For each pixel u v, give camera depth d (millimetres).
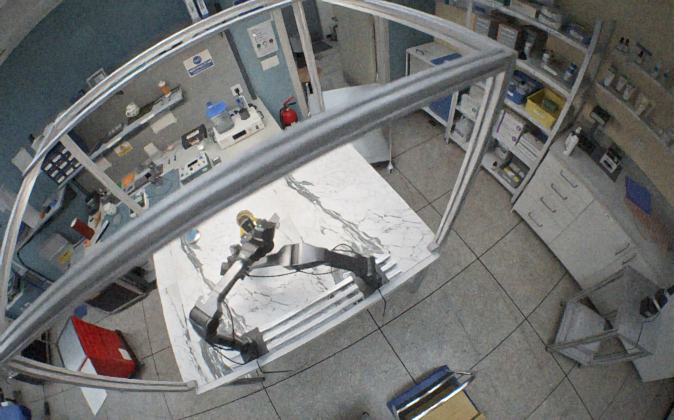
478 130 590
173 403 1579
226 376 955
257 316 1099
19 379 1129
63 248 1826
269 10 717
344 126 326
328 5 4221
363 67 2857
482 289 1831
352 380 1624
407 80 359
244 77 1893
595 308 1475
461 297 1831
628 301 815
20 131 997
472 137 622
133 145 1761
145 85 1504
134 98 1517
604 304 1314
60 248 1816
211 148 1820
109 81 826
